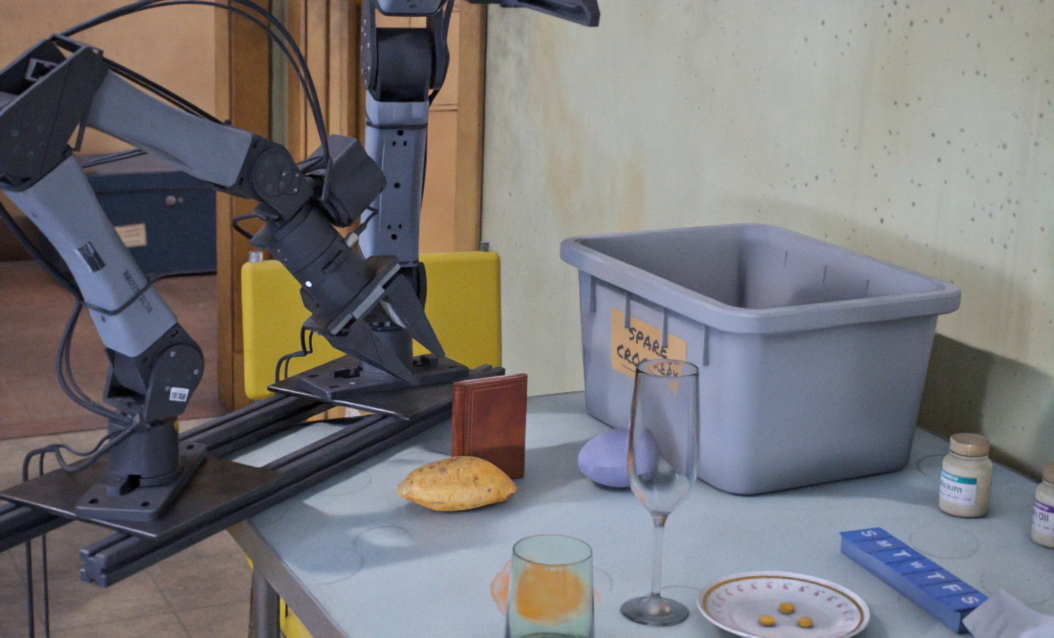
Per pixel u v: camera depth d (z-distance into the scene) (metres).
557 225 2.888
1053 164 1.821
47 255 5.748
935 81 1.983
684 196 2.508
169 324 1.561
